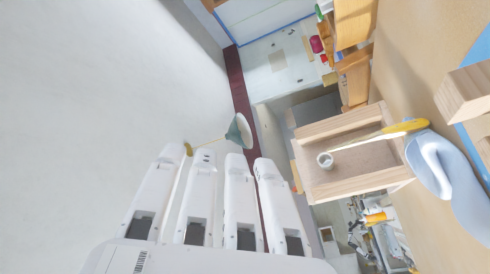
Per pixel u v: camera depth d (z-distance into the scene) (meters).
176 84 2.937
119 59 2.165
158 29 2.949
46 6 1.667
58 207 1.353
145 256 0.077
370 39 1.144
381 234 6.236
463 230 0.462
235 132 2.385
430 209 0.621
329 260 6.816
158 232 0.095
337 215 7.328
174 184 0.123
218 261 0.081
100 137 1.739
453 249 0.551
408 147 0.476
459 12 0.275
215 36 4.747
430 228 0.678
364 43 4.197
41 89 1.466
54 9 1.717
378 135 0.465
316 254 6.648
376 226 6.345
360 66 0.837
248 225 0.109
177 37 3.351
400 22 0.432
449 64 0.327
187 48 3.538
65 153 1.479
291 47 4.686
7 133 1.243
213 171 0.140
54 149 1.428
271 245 0.109
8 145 1.232
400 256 2.144
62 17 1.757
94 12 2.063
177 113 2.760
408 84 0.490
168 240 2.033
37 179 1.302
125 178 1.828
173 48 3.148
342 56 1.908
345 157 0.791
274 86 4.605
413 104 0.500
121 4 2.436
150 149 2.173
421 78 0.424
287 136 8.505
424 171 0.464
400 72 0.512
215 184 0.128
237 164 0.155
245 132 2.707
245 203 0.119
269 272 0.082
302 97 7.660
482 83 0.163
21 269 1.131
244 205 0.118
